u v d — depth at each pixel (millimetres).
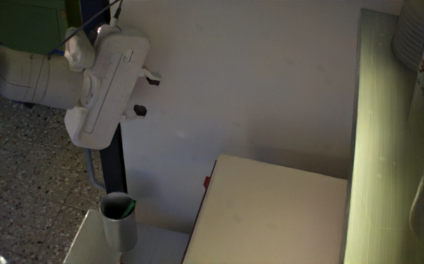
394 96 506
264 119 905
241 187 750
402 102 500
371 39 575
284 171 775
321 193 748
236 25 789
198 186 1075
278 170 776
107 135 819
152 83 811
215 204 727
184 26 814
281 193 745
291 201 735
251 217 713
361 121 477
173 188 1101
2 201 2238
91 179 1187
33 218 2185
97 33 722
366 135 465
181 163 1039
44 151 2464
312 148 922
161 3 795
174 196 1119
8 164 2394
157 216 1188
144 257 1067
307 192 748
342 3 716
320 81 819
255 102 884
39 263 2029
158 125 982
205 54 841
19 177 2341
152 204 1160
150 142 1020
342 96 828
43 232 2138
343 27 742
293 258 668
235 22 785
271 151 953
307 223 709
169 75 891
